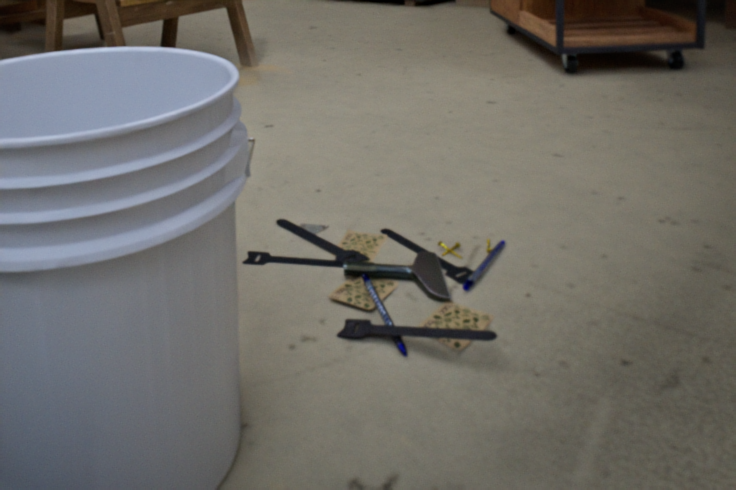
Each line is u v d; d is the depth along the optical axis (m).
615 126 1.458
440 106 1.659
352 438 0.667
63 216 0.495
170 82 0.754
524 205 1.126
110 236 0.513
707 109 1.529
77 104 0.776
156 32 2.827
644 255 0.957
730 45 2.075
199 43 2.559
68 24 3.149
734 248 0.962
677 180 1.185
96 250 0.503
